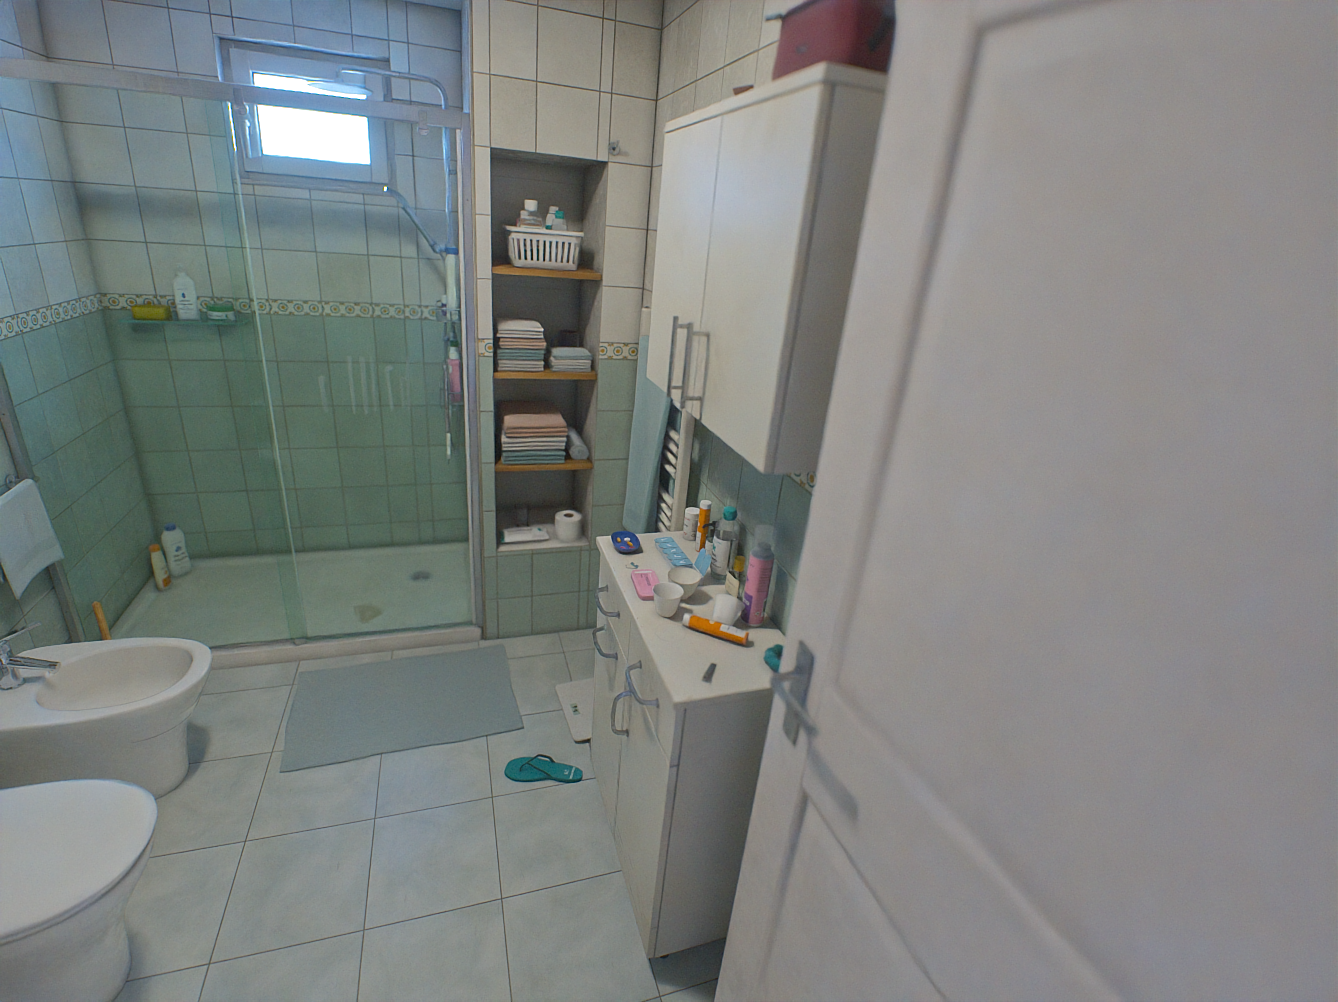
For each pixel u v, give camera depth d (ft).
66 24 6.848
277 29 7.461
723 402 3.827
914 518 2.454
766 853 3.741
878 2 2.815
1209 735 1.522
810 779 3.241
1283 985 1.390
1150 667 1.649
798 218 2.925
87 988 4.160
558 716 7.506
